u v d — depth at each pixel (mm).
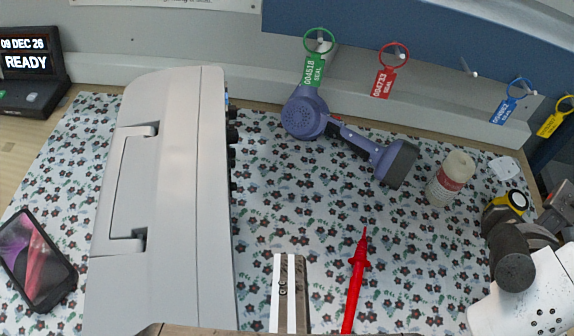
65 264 430
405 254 528
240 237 516
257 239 517
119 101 659
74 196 519
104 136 601
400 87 672
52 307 404
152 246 246
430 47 377
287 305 132
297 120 575
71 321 405
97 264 238
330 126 583
